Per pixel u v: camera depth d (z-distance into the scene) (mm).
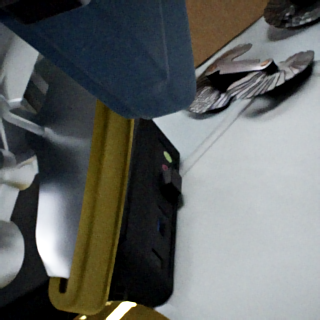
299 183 332
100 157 141
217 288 309
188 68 139
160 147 416
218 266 321
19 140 160
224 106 457
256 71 421
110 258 143
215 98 463
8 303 328
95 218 139
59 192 146
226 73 447
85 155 145
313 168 334
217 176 388
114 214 145
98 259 141
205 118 461
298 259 289
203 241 346
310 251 288
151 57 115
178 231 369
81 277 137
